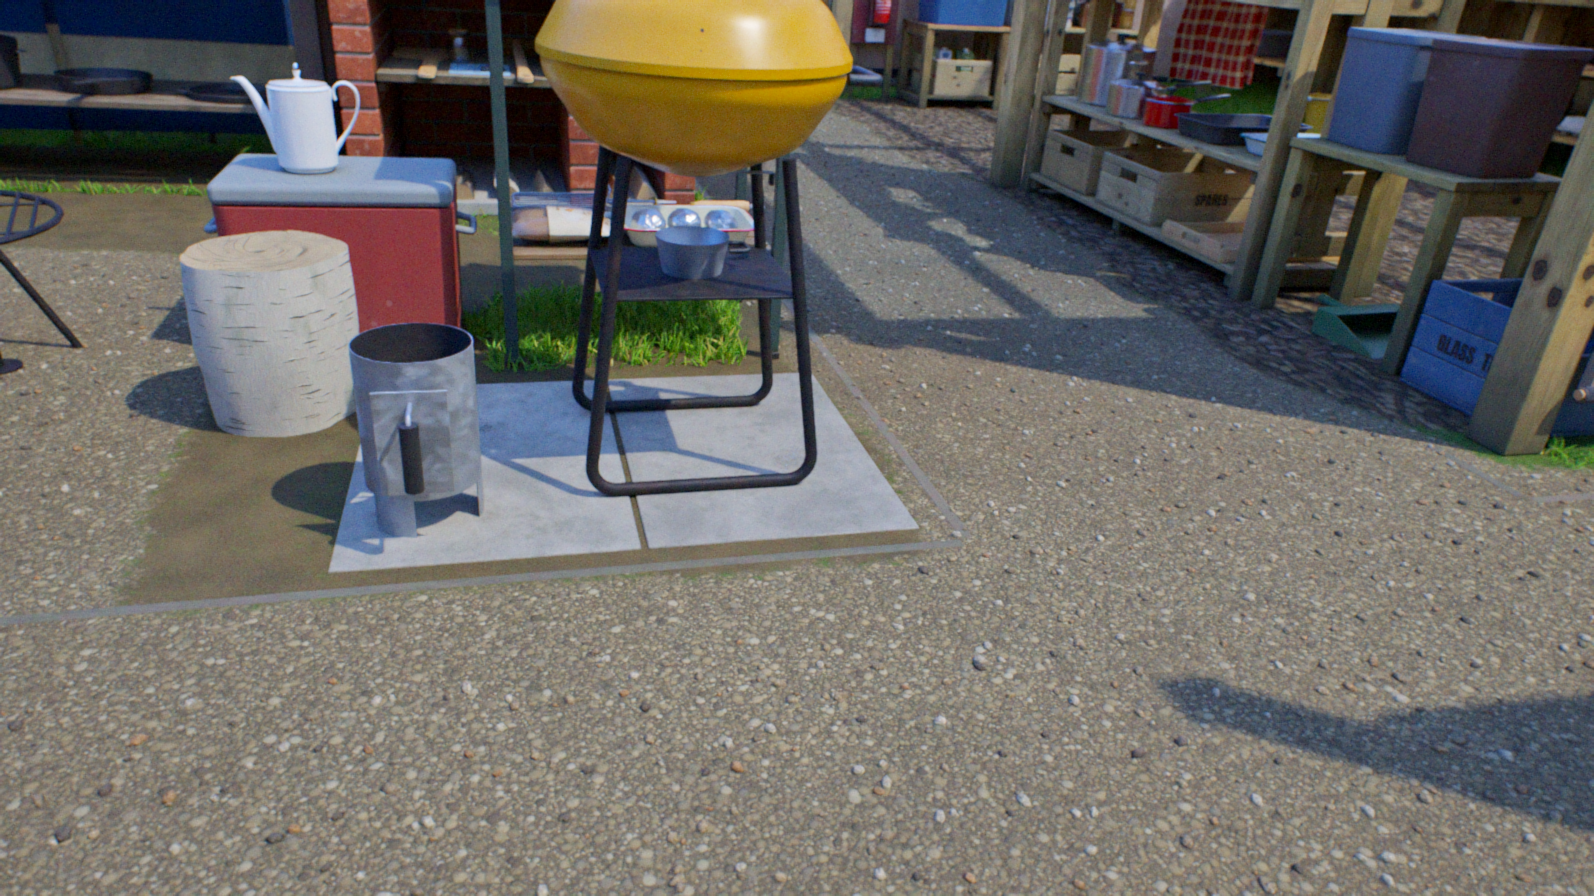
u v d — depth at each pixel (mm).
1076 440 2093
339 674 1326
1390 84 2562
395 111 3698
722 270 1824
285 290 1792
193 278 1769
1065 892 1090
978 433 2095
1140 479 1954
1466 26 5668
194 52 3841
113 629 1383
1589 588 1704
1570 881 1154
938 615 1519
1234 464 2037
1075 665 1433
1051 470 1965
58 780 1149
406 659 1360
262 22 3847
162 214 3128
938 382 2325
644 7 1459
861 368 2373
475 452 1634
